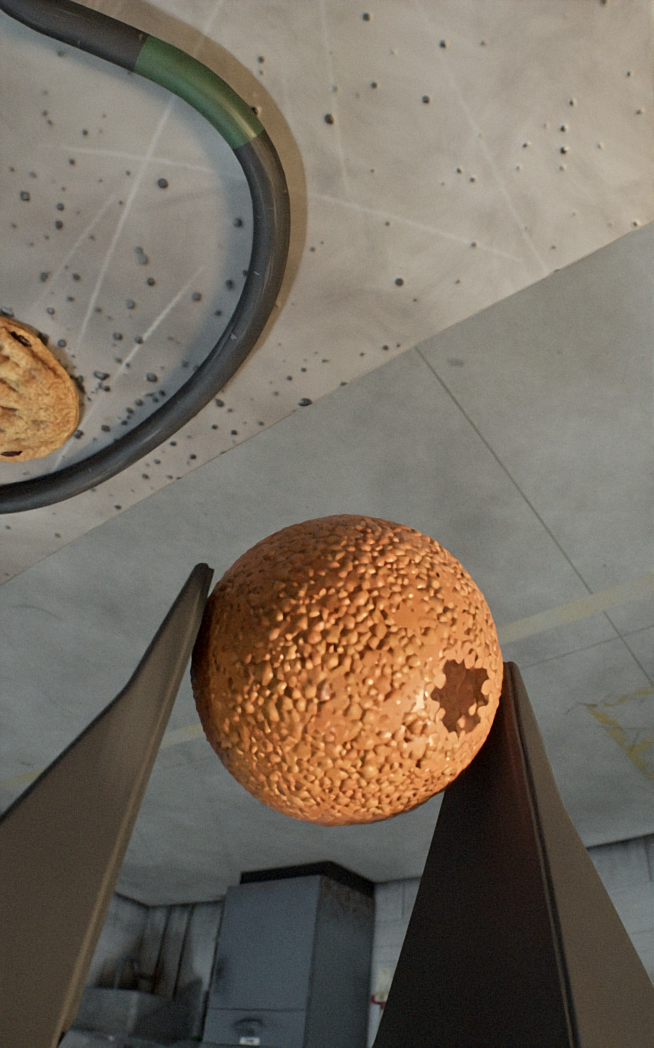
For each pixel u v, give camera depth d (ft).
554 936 0.298
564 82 0.661
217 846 10.745
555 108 0.681
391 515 5.200
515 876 0.339
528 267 0.817
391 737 0.328
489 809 0.381
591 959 0.293
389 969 9.655
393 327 0.893
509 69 0.658
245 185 0.772
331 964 9.793
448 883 0.394
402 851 10.213
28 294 0.890
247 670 0.337
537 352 4.128
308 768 0.330
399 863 10.626
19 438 1.021
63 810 0.256
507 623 6.011
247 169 0.721
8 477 1.140
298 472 4.972
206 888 12.625
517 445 4.643
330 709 0.323
